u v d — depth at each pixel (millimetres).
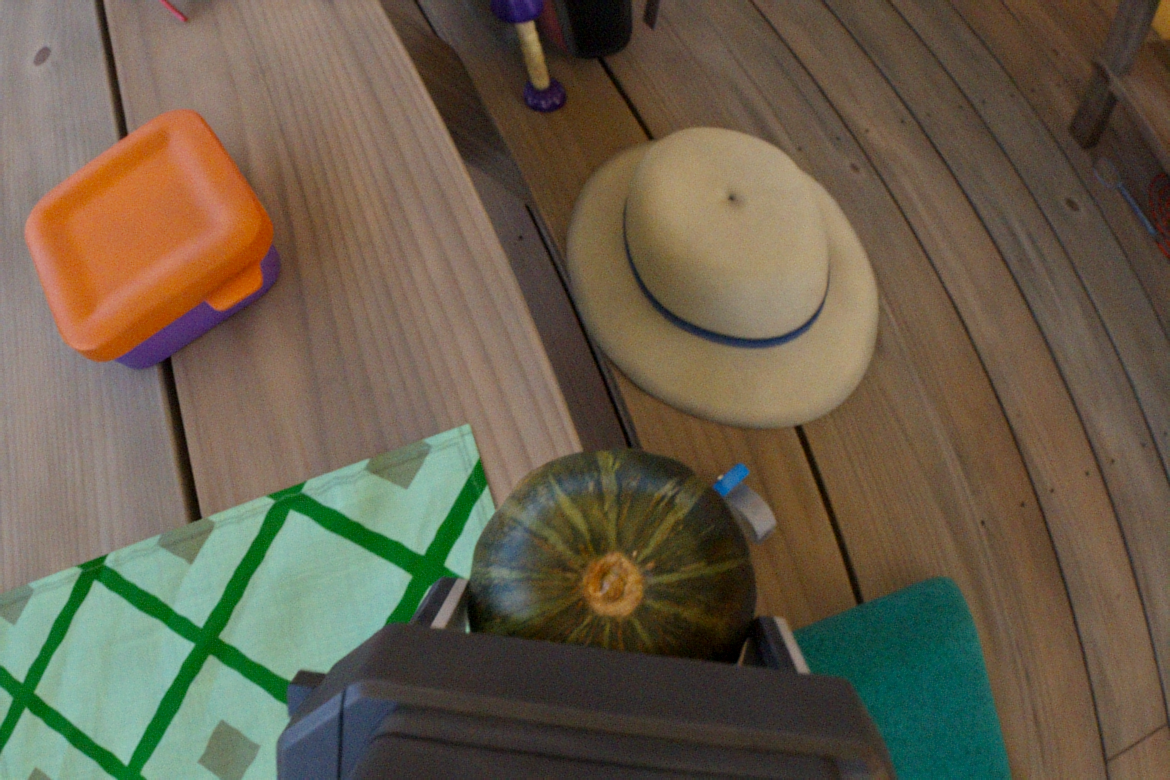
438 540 379
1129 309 738
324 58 469
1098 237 774
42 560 464
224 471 431
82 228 444
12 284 524
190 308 418
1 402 503
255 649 403
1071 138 803
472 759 131
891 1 985
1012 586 796
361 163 441
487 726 139
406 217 423
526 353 382
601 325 659
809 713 127
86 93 545
